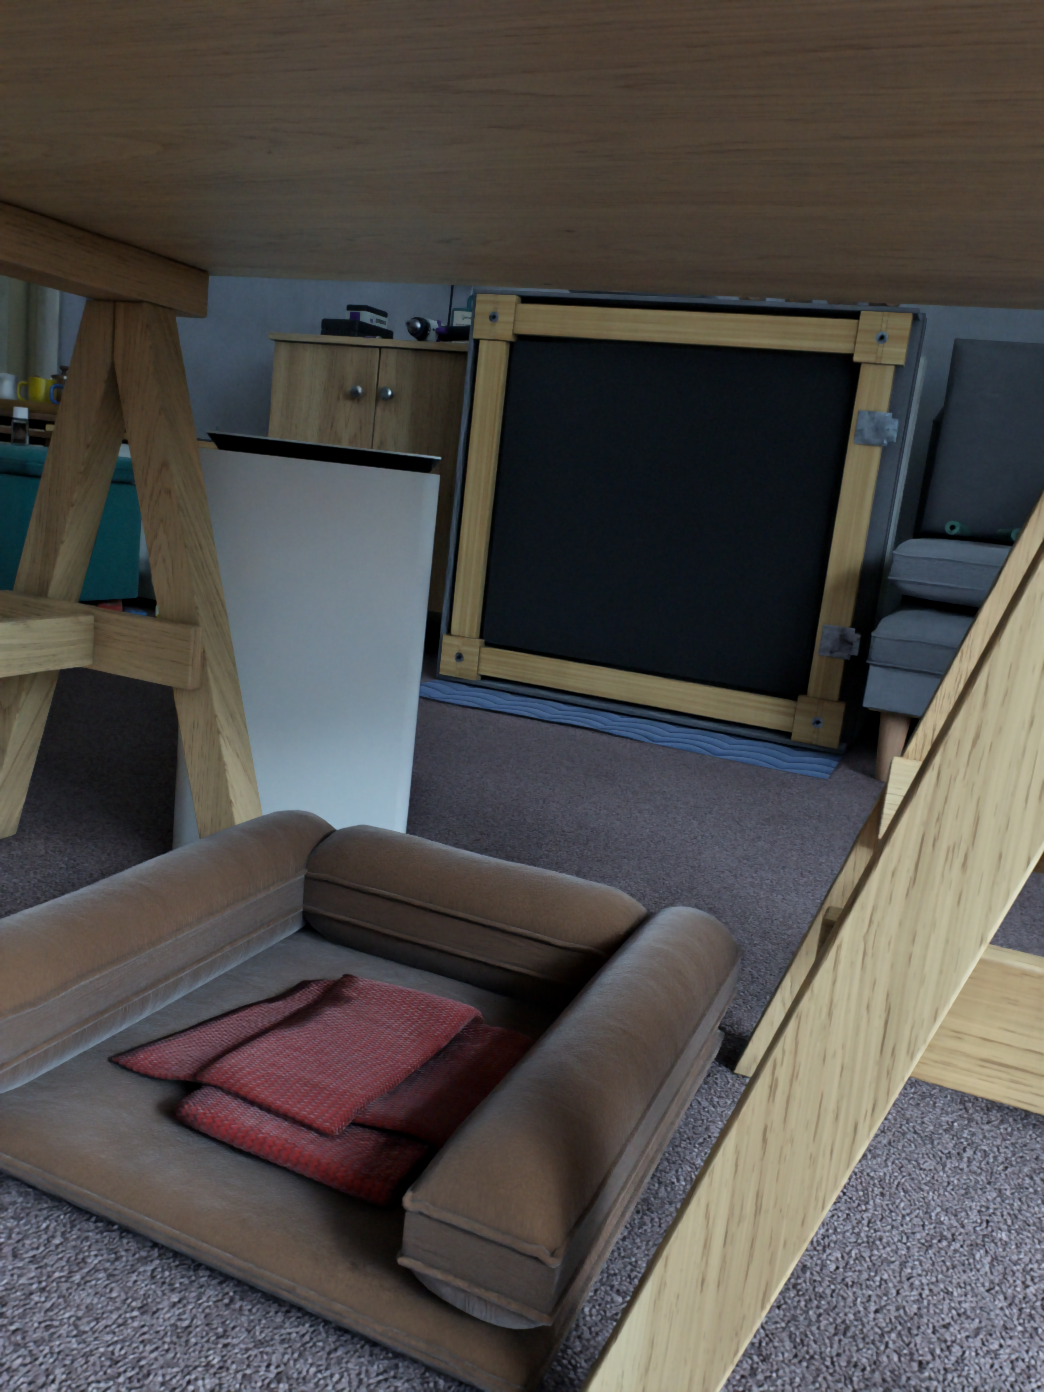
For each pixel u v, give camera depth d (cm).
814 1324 61.5
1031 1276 67.5
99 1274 59.1
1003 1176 77.9
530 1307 51.4
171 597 103.8
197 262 103.3
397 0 41.0
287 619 114.0
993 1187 76.5
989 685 37.8
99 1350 54.1
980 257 68.6
